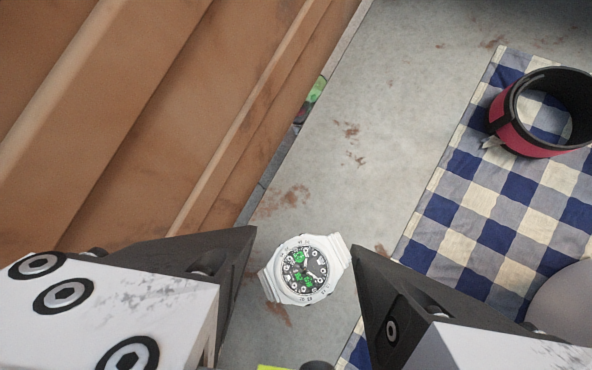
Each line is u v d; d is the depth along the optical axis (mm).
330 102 317
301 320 274
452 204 270
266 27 168
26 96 76
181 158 155
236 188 254
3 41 66
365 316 88
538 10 296
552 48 285
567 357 51
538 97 276
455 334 51
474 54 299
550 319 212
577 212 250
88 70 83
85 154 96
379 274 83
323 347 266
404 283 78
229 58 150
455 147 280
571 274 226
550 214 253
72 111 85
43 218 93
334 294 274
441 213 270
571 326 193
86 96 86
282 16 179
